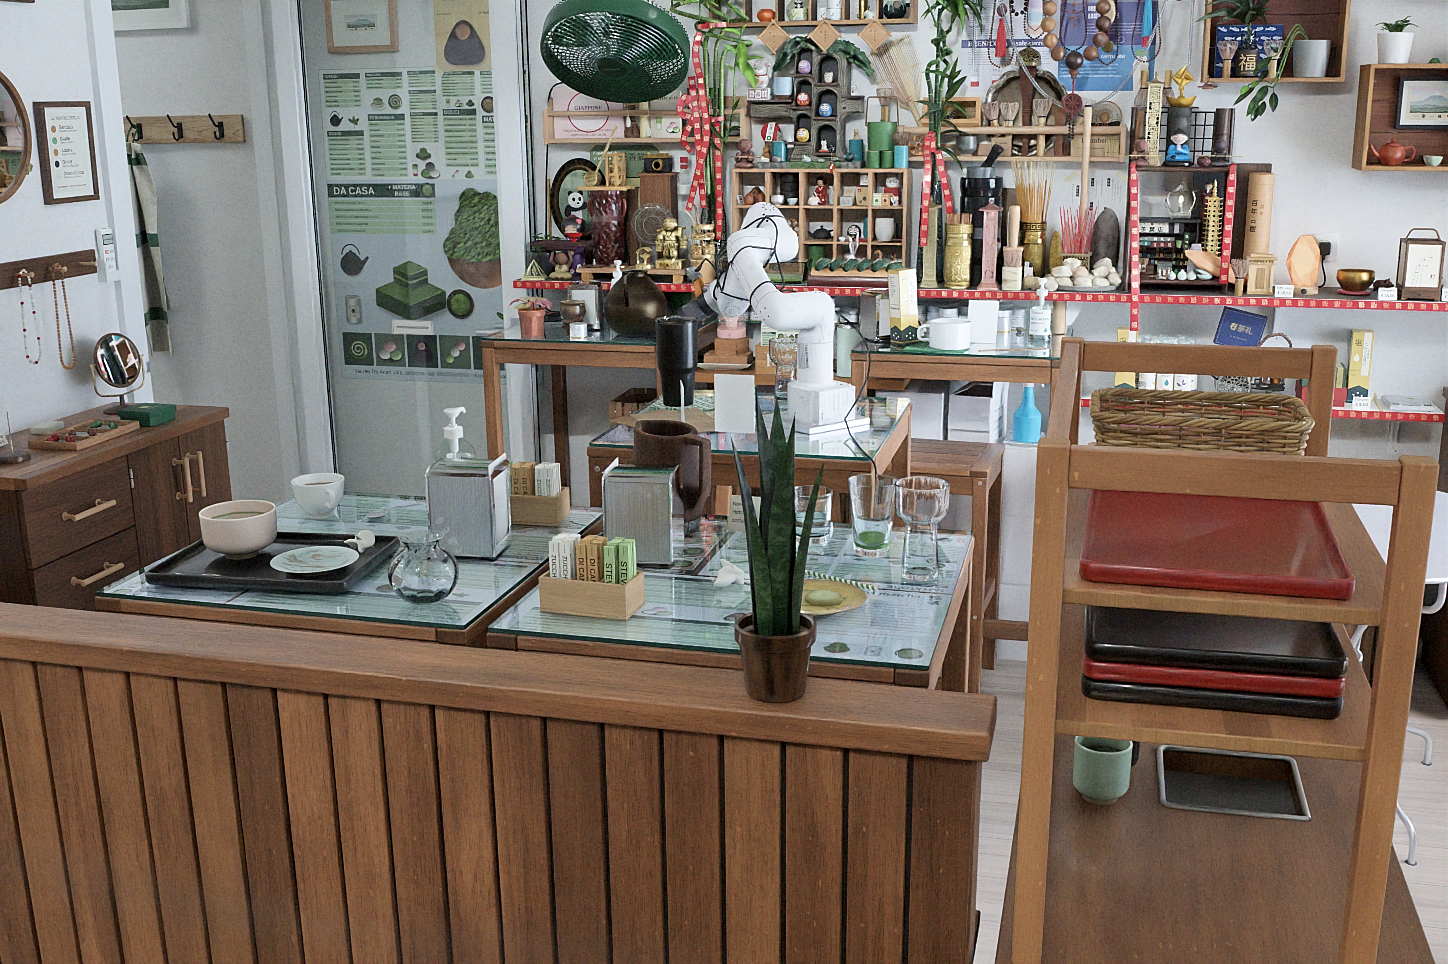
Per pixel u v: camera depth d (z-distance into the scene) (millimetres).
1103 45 4257
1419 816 3590
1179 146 4200
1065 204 4536
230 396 5514
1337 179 4310
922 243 4403
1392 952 1389
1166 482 1233
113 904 1664
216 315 5440
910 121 4595
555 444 5147
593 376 5102
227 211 5315
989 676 4520
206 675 1524
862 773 1366
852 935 1413
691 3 4680
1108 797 1681
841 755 1368
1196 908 1474
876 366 4181
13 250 3843
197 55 5186
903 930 1406
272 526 2293
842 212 4685
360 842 1541
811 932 1425
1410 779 3787
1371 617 1239
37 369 3960
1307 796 1707
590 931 1493
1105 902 1489
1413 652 1210
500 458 2318
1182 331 4541
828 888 1408
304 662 1497
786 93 4570
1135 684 1364
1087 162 4341
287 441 5404
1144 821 1655
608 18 4188
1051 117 4471
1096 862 1568
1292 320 4446
